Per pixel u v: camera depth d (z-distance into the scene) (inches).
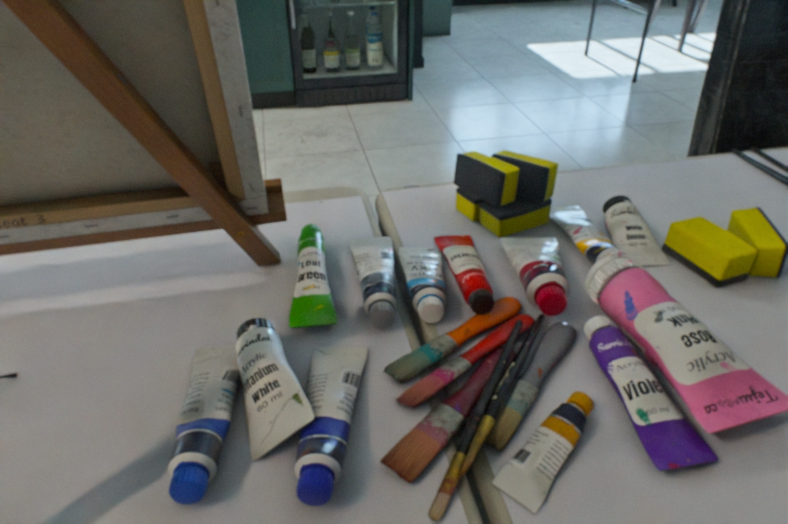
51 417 16.61
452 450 15.69
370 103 123.40
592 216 26.16
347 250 23.73
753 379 16.44
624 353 17.61
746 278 22.05
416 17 137.67
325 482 13.61
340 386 16.69
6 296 21.21
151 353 18.78
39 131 17.24
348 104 122.95
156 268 22.63
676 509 14.30
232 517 14.05
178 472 13.91
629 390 16.51
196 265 22.87
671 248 23.29
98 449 15.70
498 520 14.17
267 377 16.51
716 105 42.89
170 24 15.57
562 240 24.51
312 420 15.49
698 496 14.59
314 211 26.36
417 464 14.88
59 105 16.72
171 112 17.74
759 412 15.64
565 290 19.96
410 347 18.99
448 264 23.08
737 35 40.68
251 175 19.62
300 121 114.96
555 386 17.68
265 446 15.43
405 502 14.36
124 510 14.21
